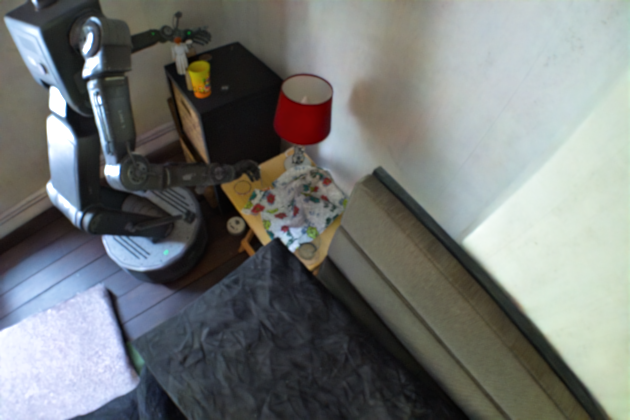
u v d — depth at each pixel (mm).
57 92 669
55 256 1443
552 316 393
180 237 1373
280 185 1174
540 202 343
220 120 1184
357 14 858
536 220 359
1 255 1364
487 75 649
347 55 991
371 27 847
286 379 550
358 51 942
